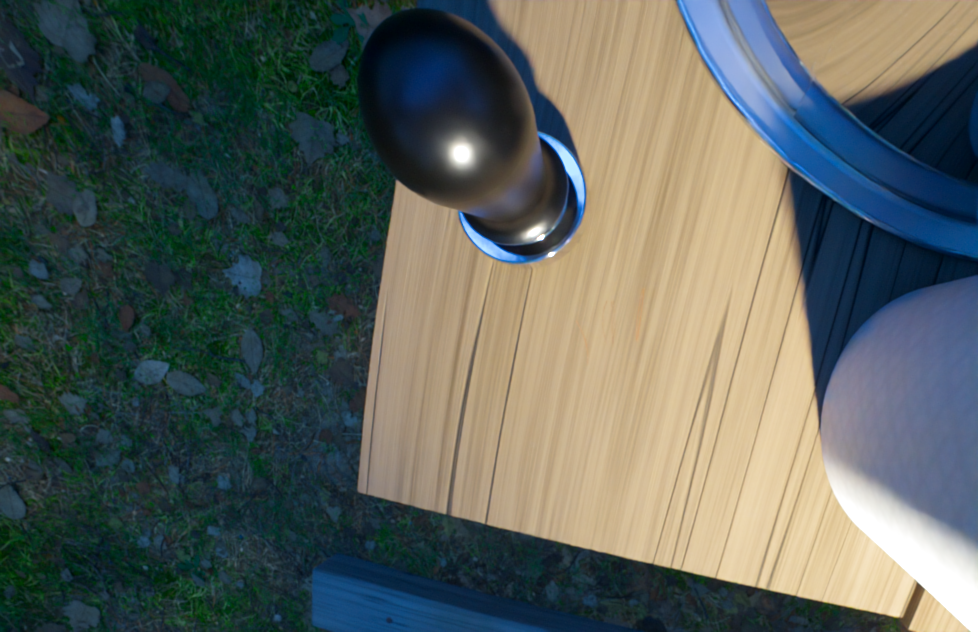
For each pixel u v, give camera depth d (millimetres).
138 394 933
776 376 214
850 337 210
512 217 158
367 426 214
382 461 219
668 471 224
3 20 773
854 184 192
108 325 896
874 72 136
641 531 232
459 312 202
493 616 1006
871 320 202
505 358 209
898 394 149
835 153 186
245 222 852
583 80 179
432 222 192
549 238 184
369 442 216
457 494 224
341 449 982
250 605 1074
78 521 1005
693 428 220
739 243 199
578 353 209
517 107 109
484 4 170
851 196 193
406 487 223
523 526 229
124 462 970
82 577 1044
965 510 110
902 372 150
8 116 804
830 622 1124
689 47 176
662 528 232
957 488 113
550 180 163
